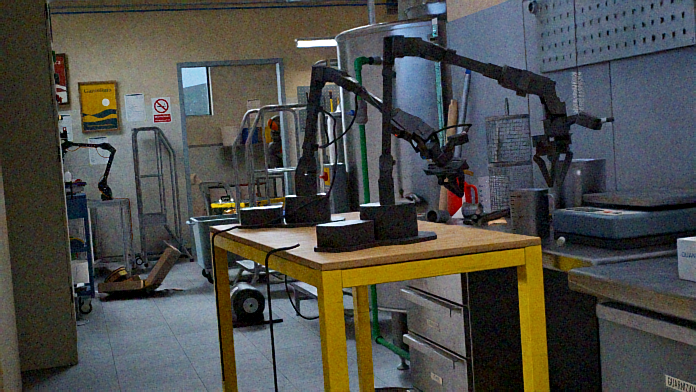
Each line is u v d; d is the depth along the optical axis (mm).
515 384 2471
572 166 2154
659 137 2227
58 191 5139
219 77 14307
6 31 5029
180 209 10090
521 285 1898
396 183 3784
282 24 10344
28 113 5078
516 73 1979
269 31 10304
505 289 2452
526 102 2857
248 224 2574
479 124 3196
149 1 9913
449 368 2541
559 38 2600
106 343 5728
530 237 1895
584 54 2483
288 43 10372
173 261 7756
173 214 10070
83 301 6858
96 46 9771
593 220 1908
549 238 2116
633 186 2348
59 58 9660
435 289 2592
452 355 2506
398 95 3740
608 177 2455
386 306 3885
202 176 14286
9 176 5061
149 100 9951
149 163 9975
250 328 5882
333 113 7257
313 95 2546
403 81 3722
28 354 5128
